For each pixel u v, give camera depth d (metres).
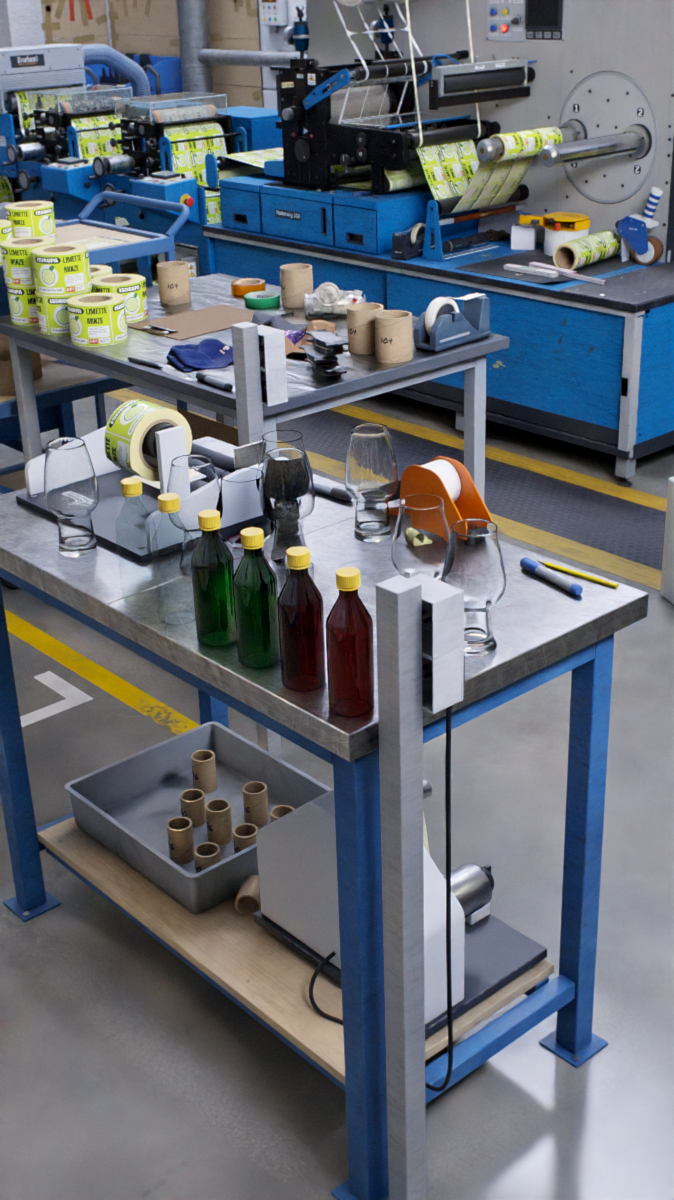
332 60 6.237
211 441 2.822
